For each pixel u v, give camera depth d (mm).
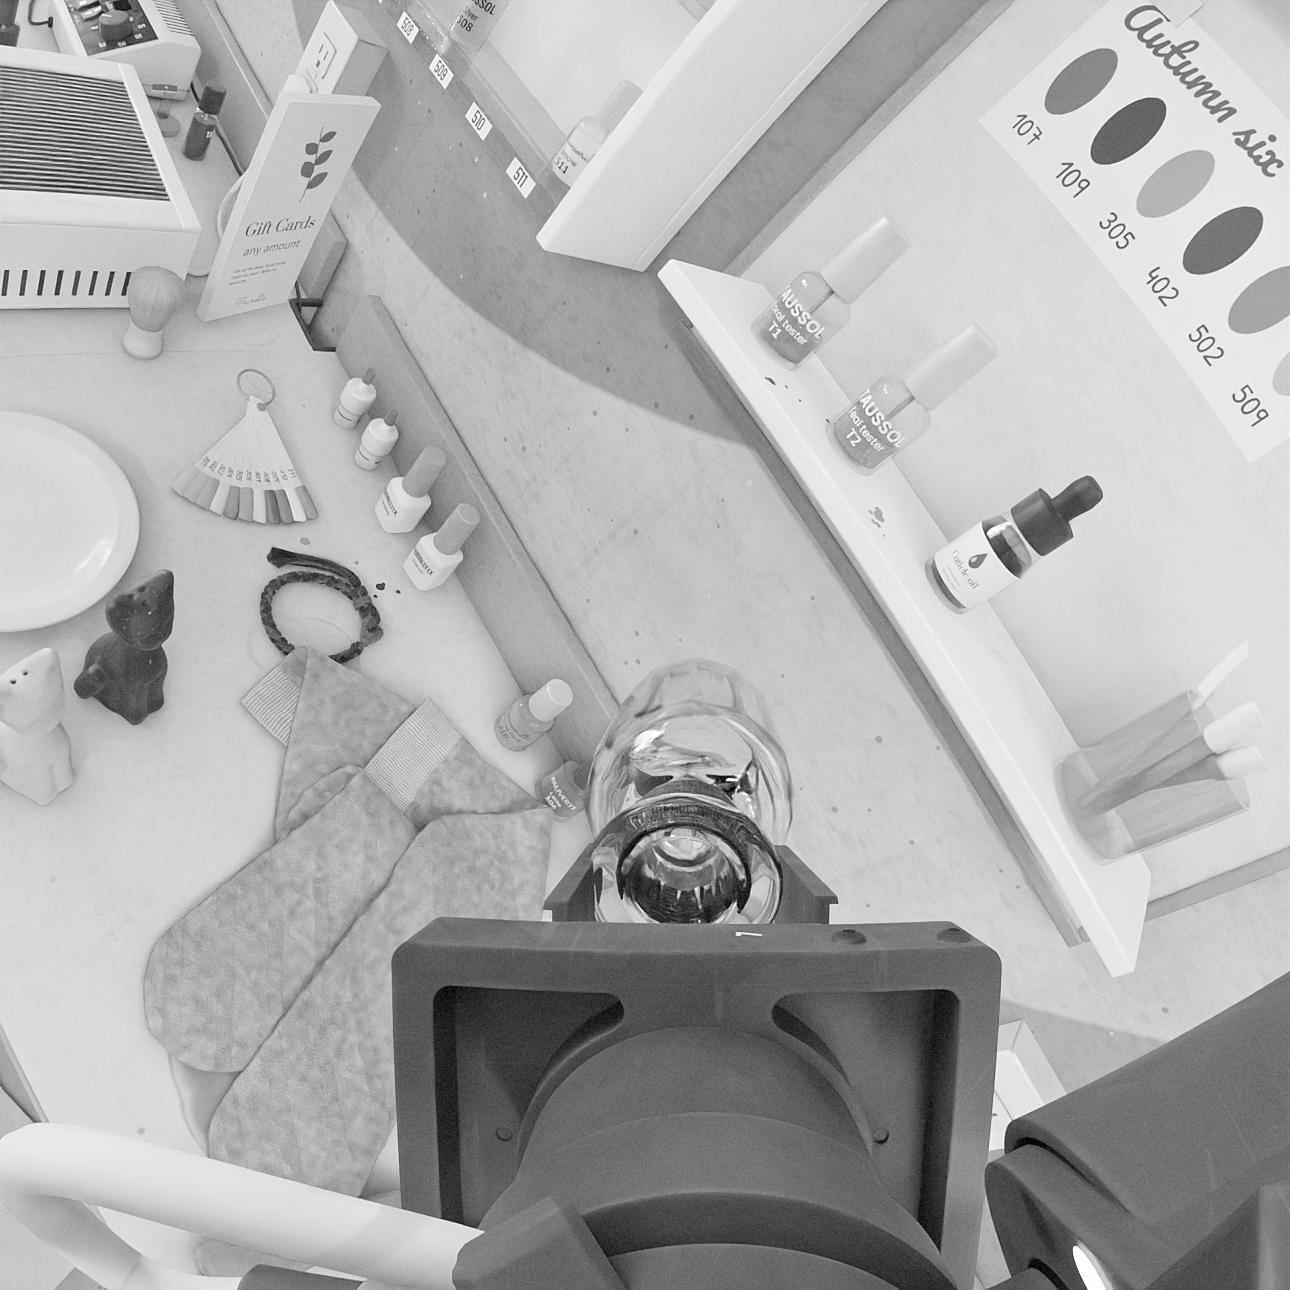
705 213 444
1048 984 432
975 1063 116
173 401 524
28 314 469
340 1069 382
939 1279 65
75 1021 315
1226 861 344
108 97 505
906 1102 129
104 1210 280
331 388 637
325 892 429
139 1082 321
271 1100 350
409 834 464
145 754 403
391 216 610
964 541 334
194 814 406
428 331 614
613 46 431
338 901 432
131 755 397
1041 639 380
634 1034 118
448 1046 126
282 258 591
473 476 594
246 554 509
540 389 556
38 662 293
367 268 644
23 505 408
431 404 603
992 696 331
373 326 618
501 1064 130
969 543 331
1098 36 286
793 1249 65
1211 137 273
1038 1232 50
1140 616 348
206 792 417
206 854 400
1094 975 413
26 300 458
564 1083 114
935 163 348
